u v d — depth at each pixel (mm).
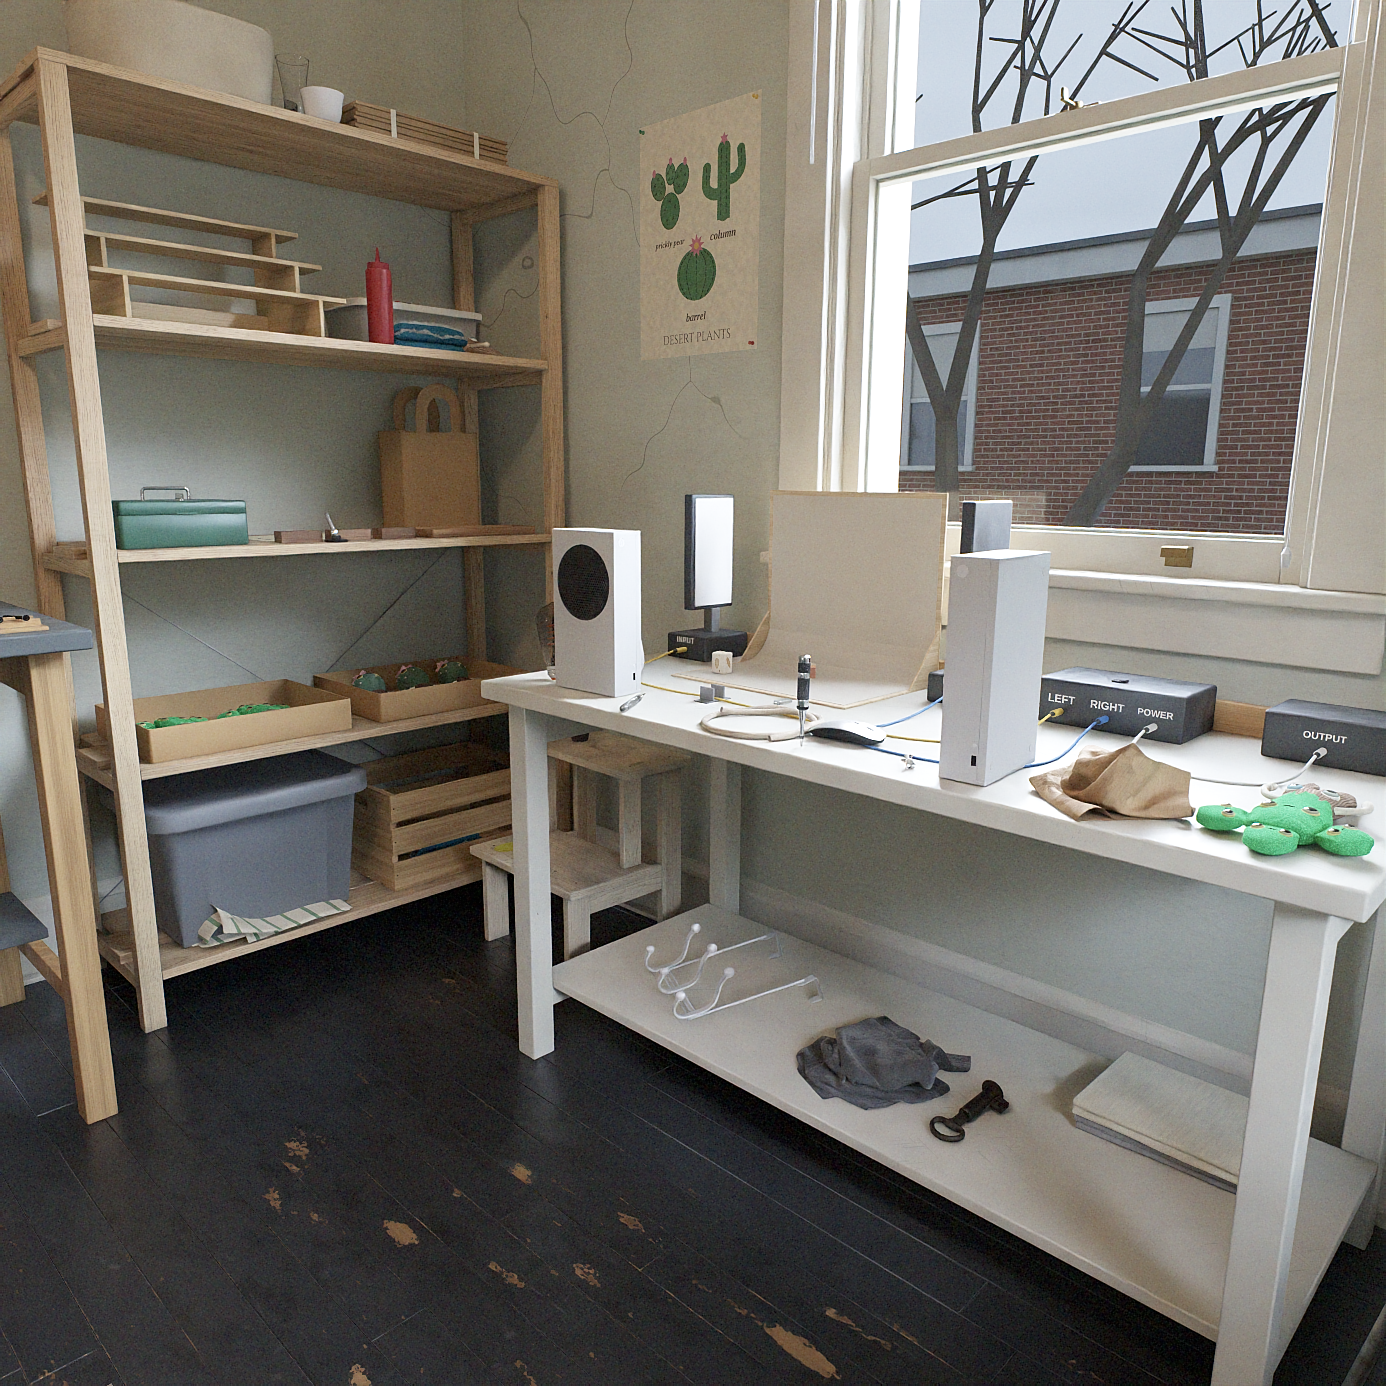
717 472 2334
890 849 2152
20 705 2234
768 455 2226
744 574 2321
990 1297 1441
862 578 1951
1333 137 1486
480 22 2676
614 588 1716
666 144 2298
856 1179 1682
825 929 2284
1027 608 1285
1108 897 1839
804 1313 1411
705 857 2540
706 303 2284
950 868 2058
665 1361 1333
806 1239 1549
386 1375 1308
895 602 1908
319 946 2498
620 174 2409
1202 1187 1441
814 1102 1633
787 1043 1803
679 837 2474
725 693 1800
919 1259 1510
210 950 2202
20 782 2255
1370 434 1454
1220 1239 1342
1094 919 1863
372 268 2265
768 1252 1522
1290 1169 1065
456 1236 1549
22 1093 1894
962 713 1265
